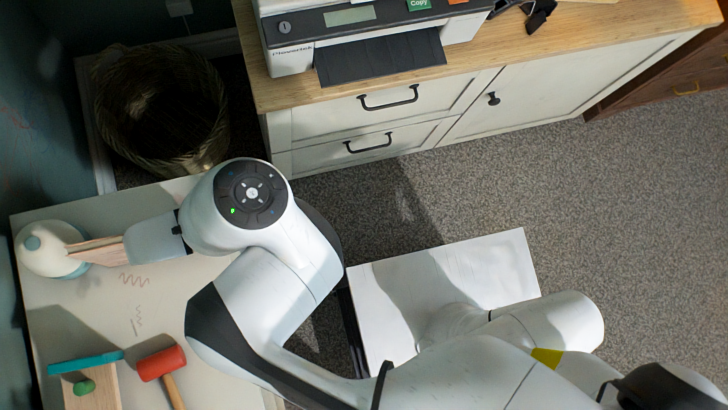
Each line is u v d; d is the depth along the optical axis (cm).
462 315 105.3
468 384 47.1
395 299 117.2
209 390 94.0
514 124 177.4
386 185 182.3
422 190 183.5
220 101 150.7
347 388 49.7
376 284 117.2
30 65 126.4
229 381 94.6
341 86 108.1
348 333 152.8
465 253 120.7
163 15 153.4
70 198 133.9
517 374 47.2
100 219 96.4
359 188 181.1
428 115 140.3
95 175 156.8
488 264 120.9
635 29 118.5
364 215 179.8
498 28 114.4
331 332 172.3
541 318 81.7
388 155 172.8
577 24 116.9
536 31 115.4
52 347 92.0
